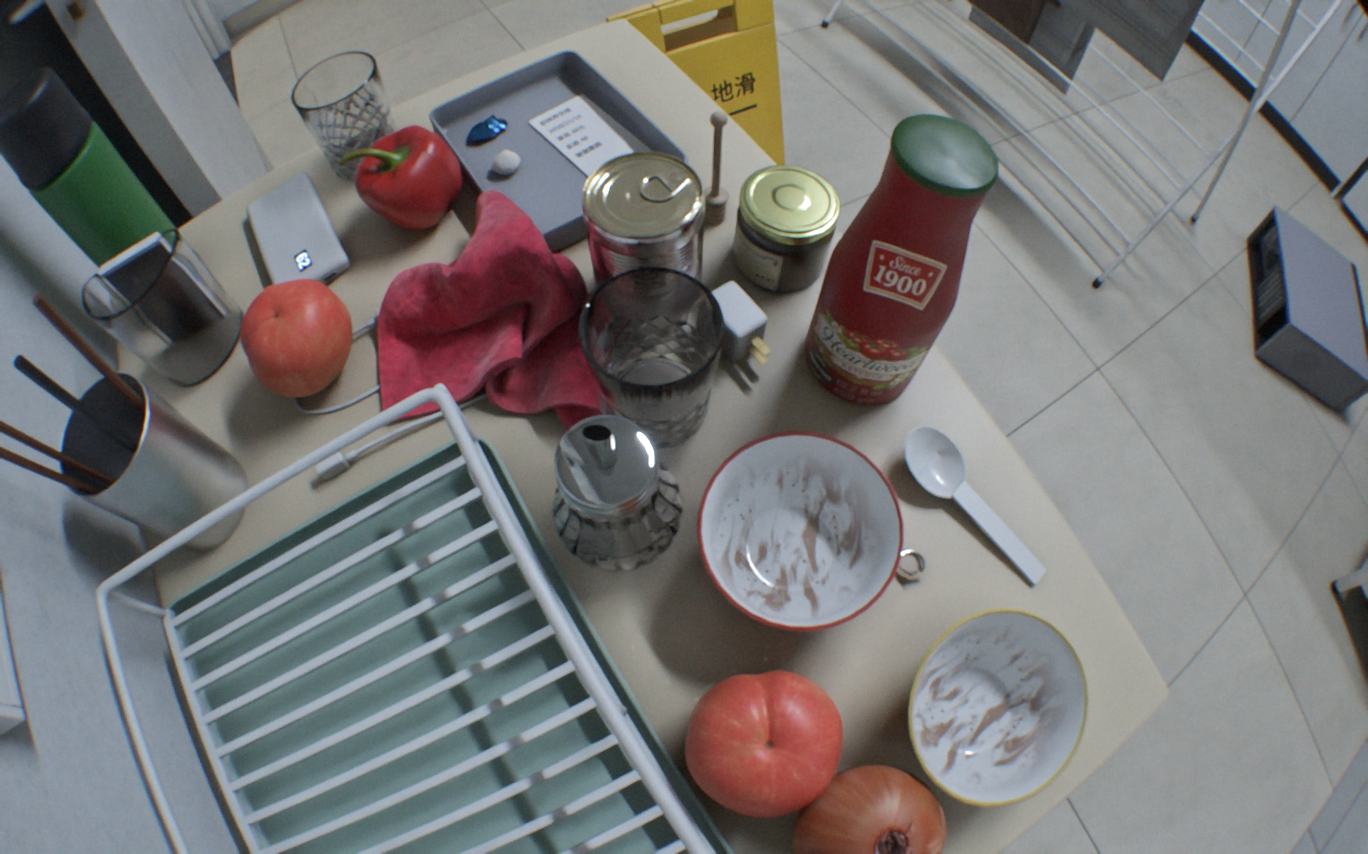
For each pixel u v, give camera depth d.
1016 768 0.351
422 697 0.374
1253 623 1.068
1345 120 1.356
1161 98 1.693
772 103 1.052
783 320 0.503
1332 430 1.233
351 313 0.512
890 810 0.309
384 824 0.365
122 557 0.421
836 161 1.508
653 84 0.608
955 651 0.386
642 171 0.423
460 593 0.402
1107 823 0.946
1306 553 1.116
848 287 0.382
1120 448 1.227
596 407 0.450
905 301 0.364
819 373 0.469
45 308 0.243
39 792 0.216
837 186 1.477
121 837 0.259
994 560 0.432
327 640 0.411
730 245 0.530
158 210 0.462
